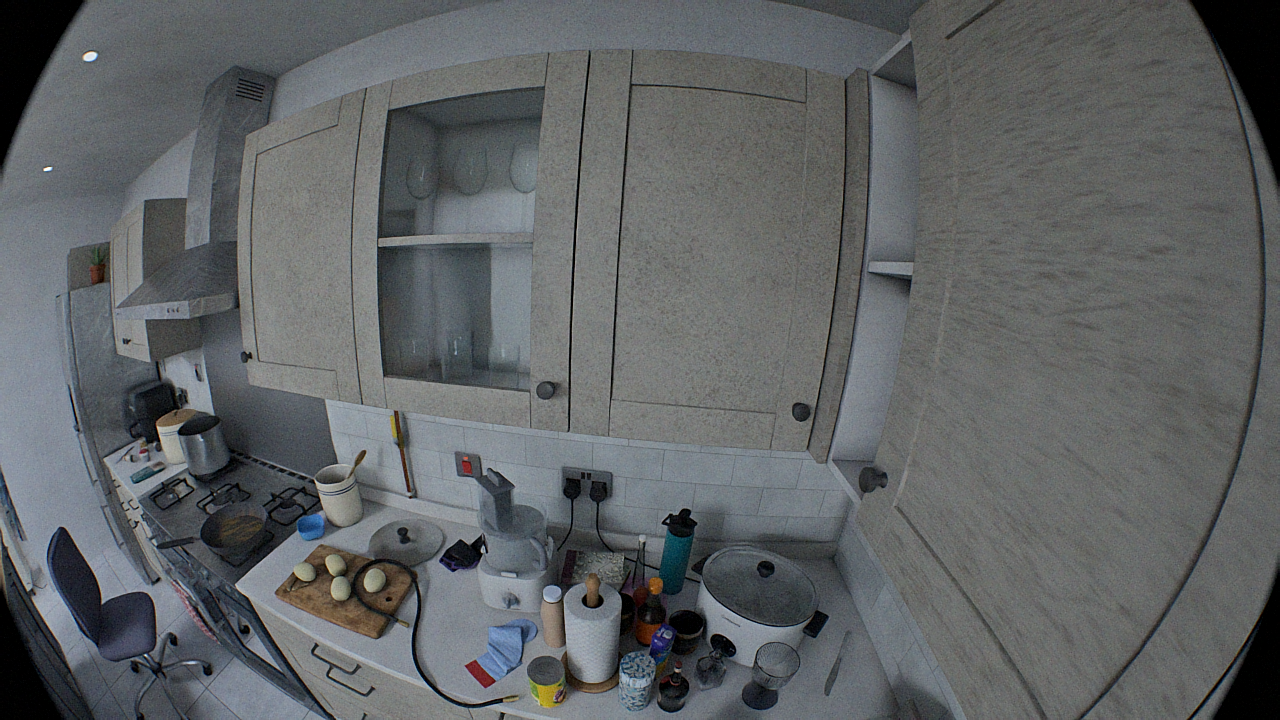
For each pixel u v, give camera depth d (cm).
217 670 85.9
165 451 102.6
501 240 67.3
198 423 114.8
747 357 69.9
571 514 116.2
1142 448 10.9
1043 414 21.0
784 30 77.2
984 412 28.5
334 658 72.0
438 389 75.8
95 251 72.4
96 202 74.5
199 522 84.8
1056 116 15.5
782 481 110.5
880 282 58.0
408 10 74.2
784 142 59.2
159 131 70.5
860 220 56.6
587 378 72.6
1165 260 8.5
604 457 112.6
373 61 85.0
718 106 58.4
